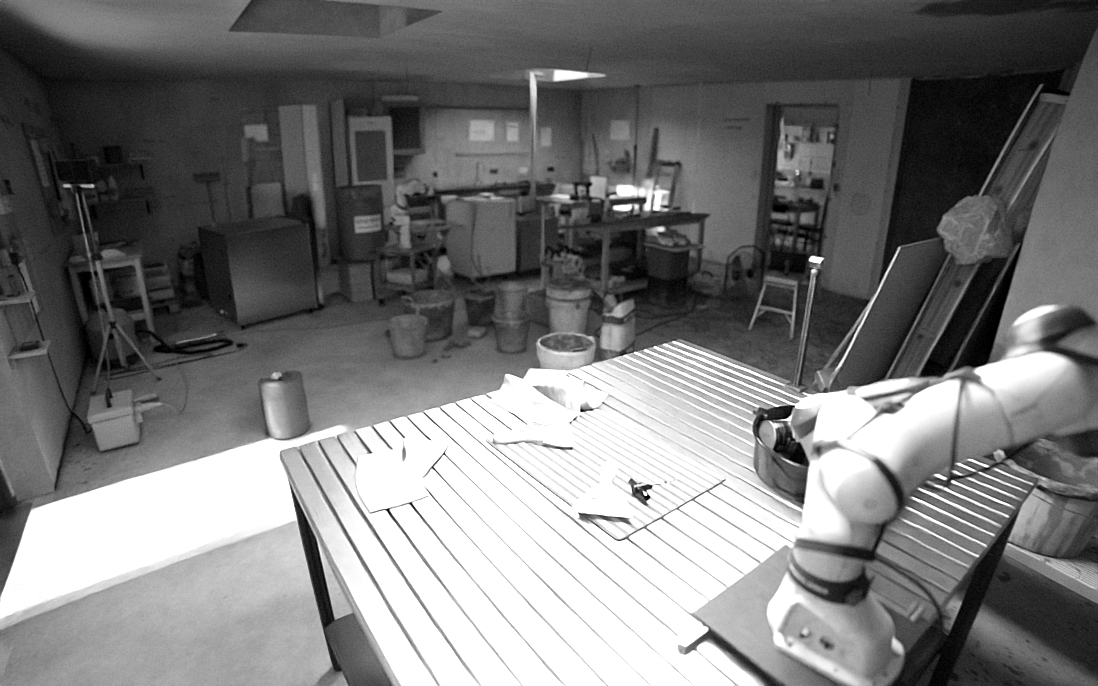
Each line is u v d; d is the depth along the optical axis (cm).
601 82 773.0
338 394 374.5
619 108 854.3
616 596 100.7
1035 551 155.4
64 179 340.5
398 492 130.7
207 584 206.9
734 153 707.8
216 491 266.0
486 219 623.4
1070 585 147.6
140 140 577.3
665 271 549.8
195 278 589.5
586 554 111.8
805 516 83.2
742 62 512.1
